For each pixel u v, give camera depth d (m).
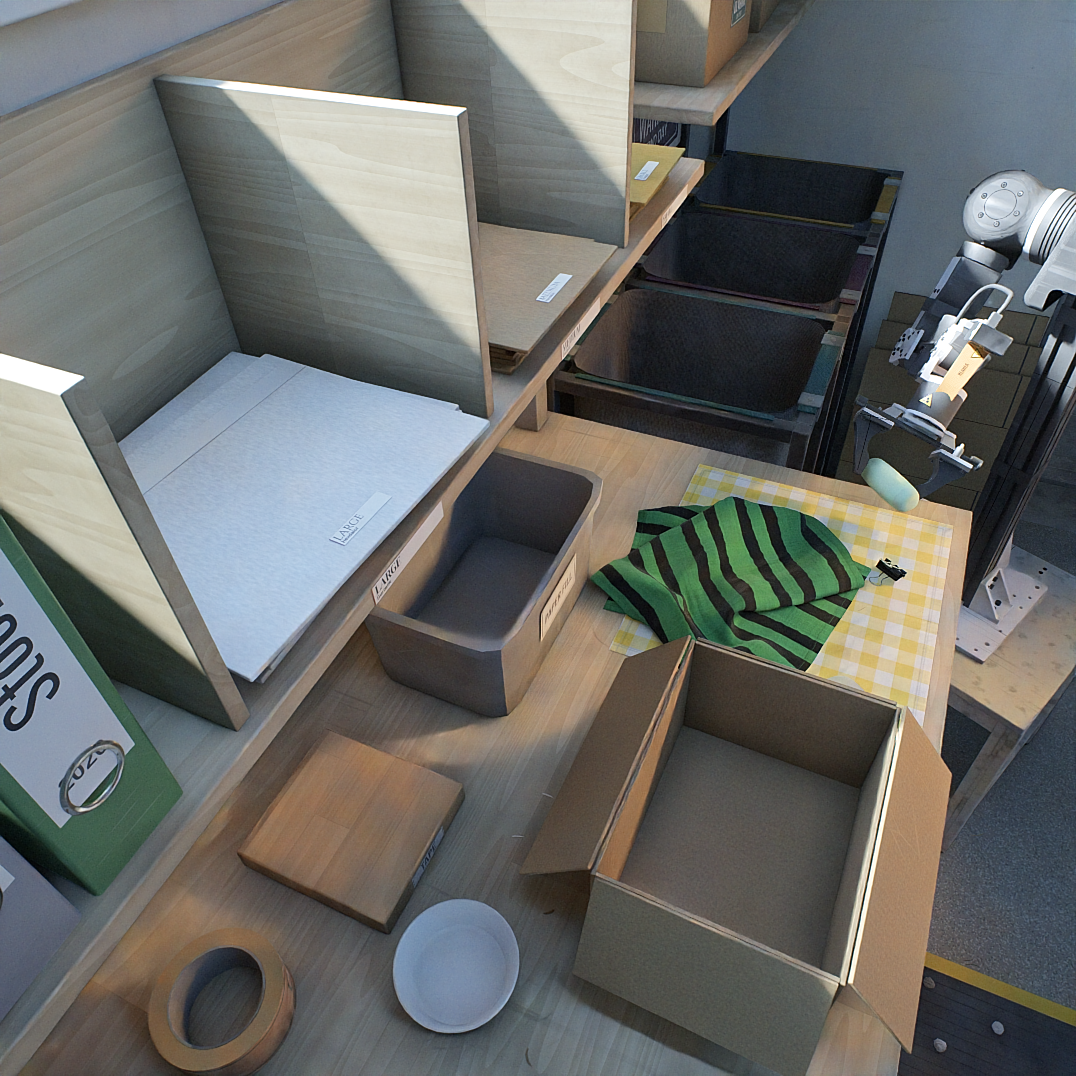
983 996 1.543
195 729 0.458
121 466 0.335
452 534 1.100
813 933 0.776
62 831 0.361
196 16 0.630
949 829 1.670
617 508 1.201
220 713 0.447
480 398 0.636
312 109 0.532
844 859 0.824
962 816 1.622
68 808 0.360
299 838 0.835
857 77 1.890
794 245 1.781
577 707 0.966
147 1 0.590
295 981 0.768
